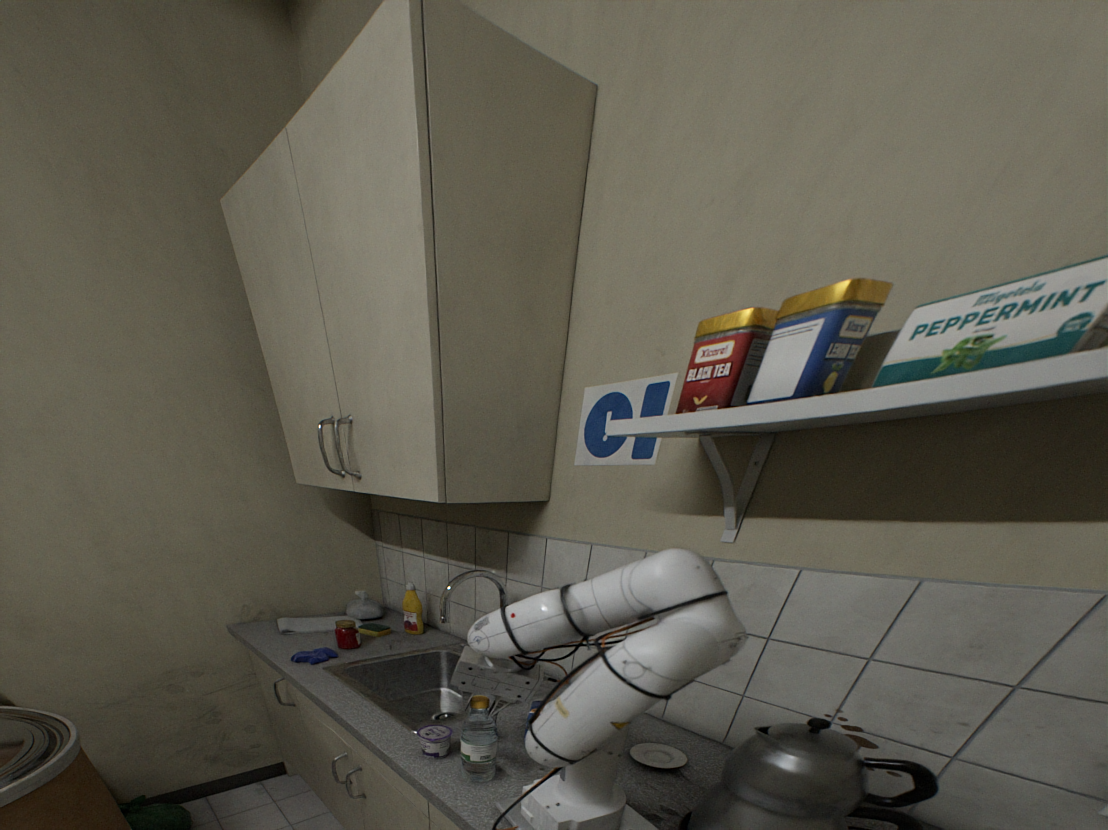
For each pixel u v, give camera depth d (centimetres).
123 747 189.6
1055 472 66.2
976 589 72.6
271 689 188.3
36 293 133.5
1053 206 63.4
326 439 135.8
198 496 163.4
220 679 194.7
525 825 81.0
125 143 133.1
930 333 60.1
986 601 72.4
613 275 97.0
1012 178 64.9
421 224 86.6
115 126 131.8
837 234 74.8
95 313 138.6
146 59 131.6
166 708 190.0
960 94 66.7
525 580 139.1
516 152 89.7
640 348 96.4
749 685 99.9
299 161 104.6
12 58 124.0
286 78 142.5
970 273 67.5
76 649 166.9
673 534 101.8
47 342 136.7
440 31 80.4
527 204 93.2
